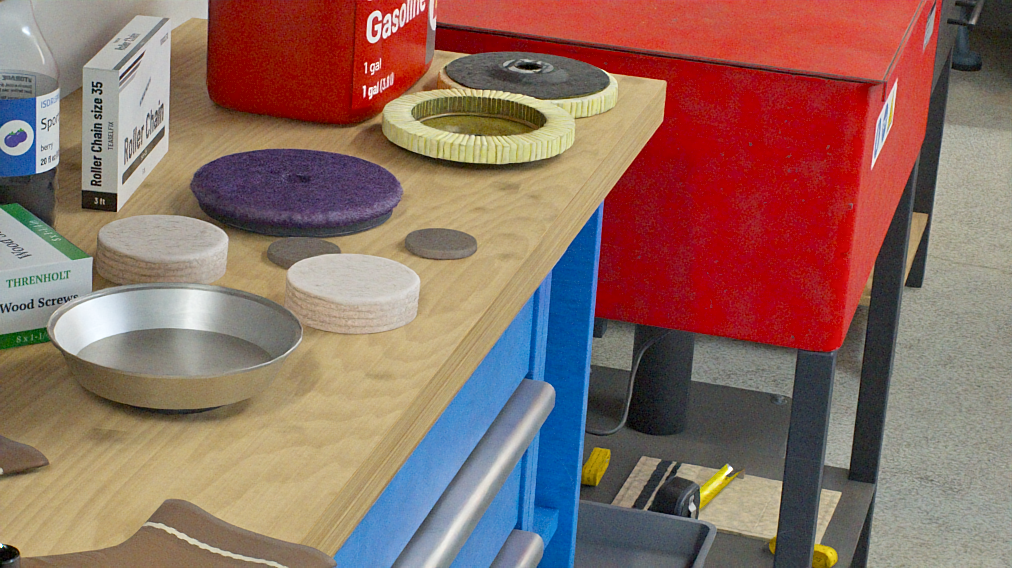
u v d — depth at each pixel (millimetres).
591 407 3816
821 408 2473
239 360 1555
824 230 2410
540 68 2172
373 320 1649
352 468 1457
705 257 2449
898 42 2471
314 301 1648
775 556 2536
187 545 1337
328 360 1605
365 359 1610
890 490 3662
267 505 1405
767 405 3867
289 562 1325
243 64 2057
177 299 1599
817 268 2424
